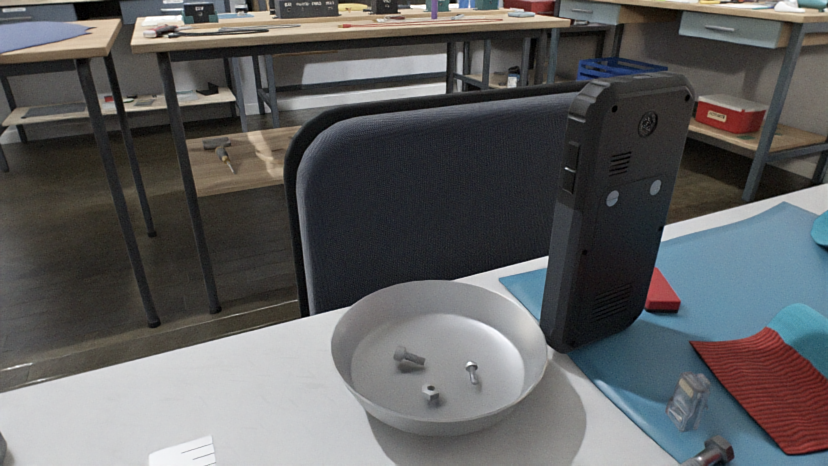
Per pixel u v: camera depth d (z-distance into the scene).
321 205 0.380
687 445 0.205
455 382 0.229
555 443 0.209
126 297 1.597
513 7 3.271
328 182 0.375
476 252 0.462
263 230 1.996
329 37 1.291
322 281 0.411
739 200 2.243
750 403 0.221
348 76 3.685
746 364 0.243
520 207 0.461
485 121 0.410
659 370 0.244
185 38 1.191
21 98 2.937
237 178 1.497
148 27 1.418
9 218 2.096
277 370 0.247
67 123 3.089
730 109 2.361
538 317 0.281
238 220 2.073
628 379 0.239
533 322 0.238
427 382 0.229
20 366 1.317
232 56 1.256
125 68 3.095
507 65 4.179
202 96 3.100
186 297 1.598
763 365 0.242
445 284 0.268
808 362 0.234
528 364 0.230
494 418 0.196
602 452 0.205
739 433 0.210
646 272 0.251
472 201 0.436
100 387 0.236
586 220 0.214
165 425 0.217
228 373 0.245
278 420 0.220
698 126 2.474
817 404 0.220
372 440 0.211
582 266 0.225
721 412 0.220
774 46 1.976
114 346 1.391
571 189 0.209
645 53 3.230
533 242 0.486
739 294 0.299
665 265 0.328
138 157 2.751
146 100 2.977
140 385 0.238
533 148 0.439
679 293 0.300
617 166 0.209
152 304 1.439
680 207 2.178
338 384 0.239
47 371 1.302
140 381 0.240
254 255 1.827
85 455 0.203
